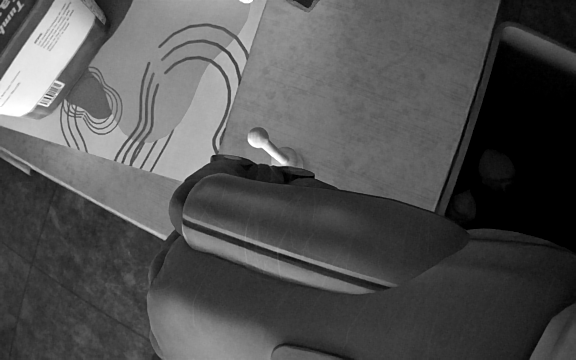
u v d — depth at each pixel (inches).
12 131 17.53
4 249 58.65
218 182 4.07
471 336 2.78
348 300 3.37
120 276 54.07
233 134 15.35
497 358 2.64
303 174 5.76
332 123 14.73
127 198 15.89
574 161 30.83
